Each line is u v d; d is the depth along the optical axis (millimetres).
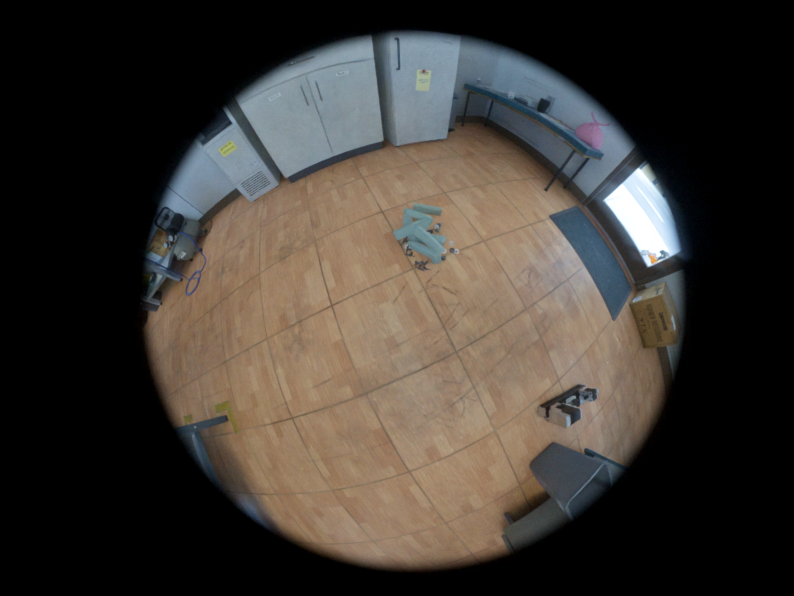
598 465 238
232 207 935
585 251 789
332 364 616
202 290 707
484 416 559
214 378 554
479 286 711
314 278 720
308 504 401
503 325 663
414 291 703
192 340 604
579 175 827
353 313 676
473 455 509
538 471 403
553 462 392
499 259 752
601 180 681
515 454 498
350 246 766
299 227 812
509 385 592
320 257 751
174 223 534
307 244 776
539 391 578
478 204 855
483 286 712
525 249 774
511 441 519
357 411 566
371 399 581
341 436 531
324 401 571
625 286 727
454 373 612
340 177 936
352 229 796
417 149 1038
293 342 636
